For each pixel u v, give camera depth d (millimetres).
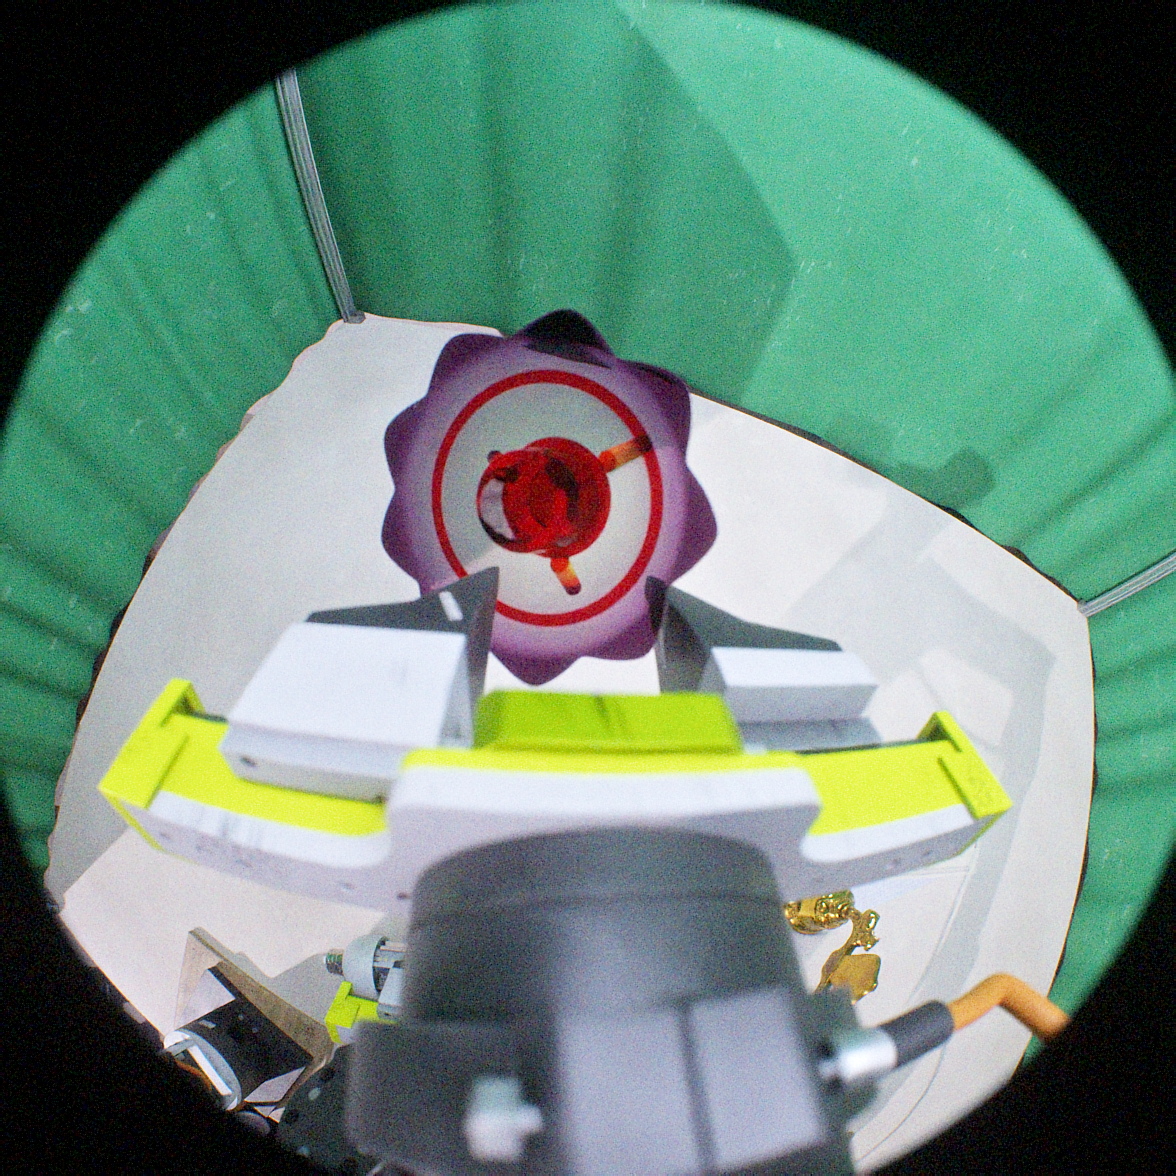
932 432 464
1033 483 435
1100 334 220
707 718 57
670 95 236
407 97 264
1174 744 275
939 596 501
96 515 324
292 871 55
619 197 368
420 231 453
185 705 72
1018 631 498
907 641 472
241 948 287
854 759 82
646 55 203
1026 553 552
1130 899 247
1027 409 356
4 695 209
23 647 238
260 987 269
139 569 412
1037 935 331
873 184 250
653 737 53
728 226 361
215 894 304
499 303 557
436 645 81
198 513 456
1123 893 267
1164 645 340
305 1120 60
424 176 374
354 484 485
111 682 361
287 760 56
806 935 348
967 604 502
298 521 462
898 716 437
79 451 266
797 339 453
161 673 378
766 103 220
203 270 315
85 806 297
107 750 331
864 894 363
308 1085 77
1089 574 490
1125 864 291
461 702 84
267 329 469
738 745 56
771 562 492
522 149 327
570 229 421
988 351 333
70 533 282
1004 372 338
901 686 451
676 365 564
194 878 304
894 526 533
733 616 114
